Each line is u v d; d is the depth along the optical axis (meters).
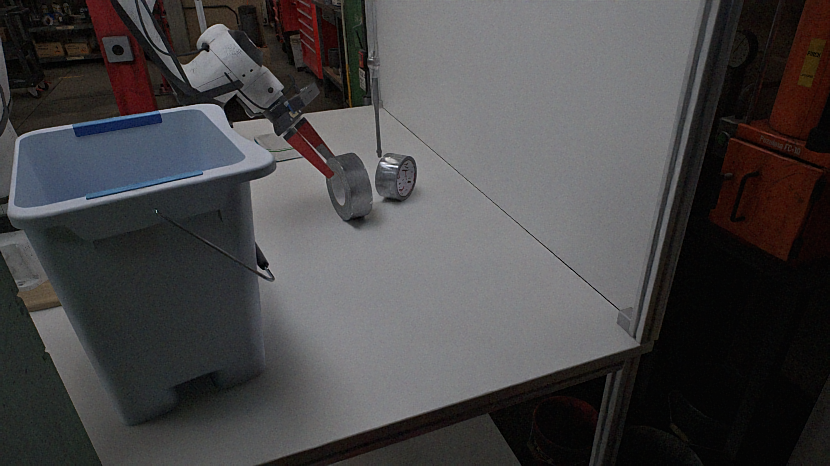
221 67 1.010
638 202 0.826
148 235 0.616
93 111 5.048
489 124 1.240
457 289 0.985
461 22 1.273
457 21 1.292
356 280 1.018
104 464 0.673
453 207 1.279
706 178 1.399
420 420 0.738
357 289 0.993
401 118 1.844
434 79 1.498
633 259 0.862
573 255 1.021
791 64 1.095
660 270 0.776
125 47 2.788
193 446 0.694
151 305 0.657
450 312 0.926
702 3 0.619
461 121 1.383
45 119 4.855
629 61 0.786
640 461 1.482
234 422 0.727
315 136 1.232
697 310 1.657
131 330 0.658
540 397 1.736
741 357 1.769
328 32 5.158
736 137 1.216
